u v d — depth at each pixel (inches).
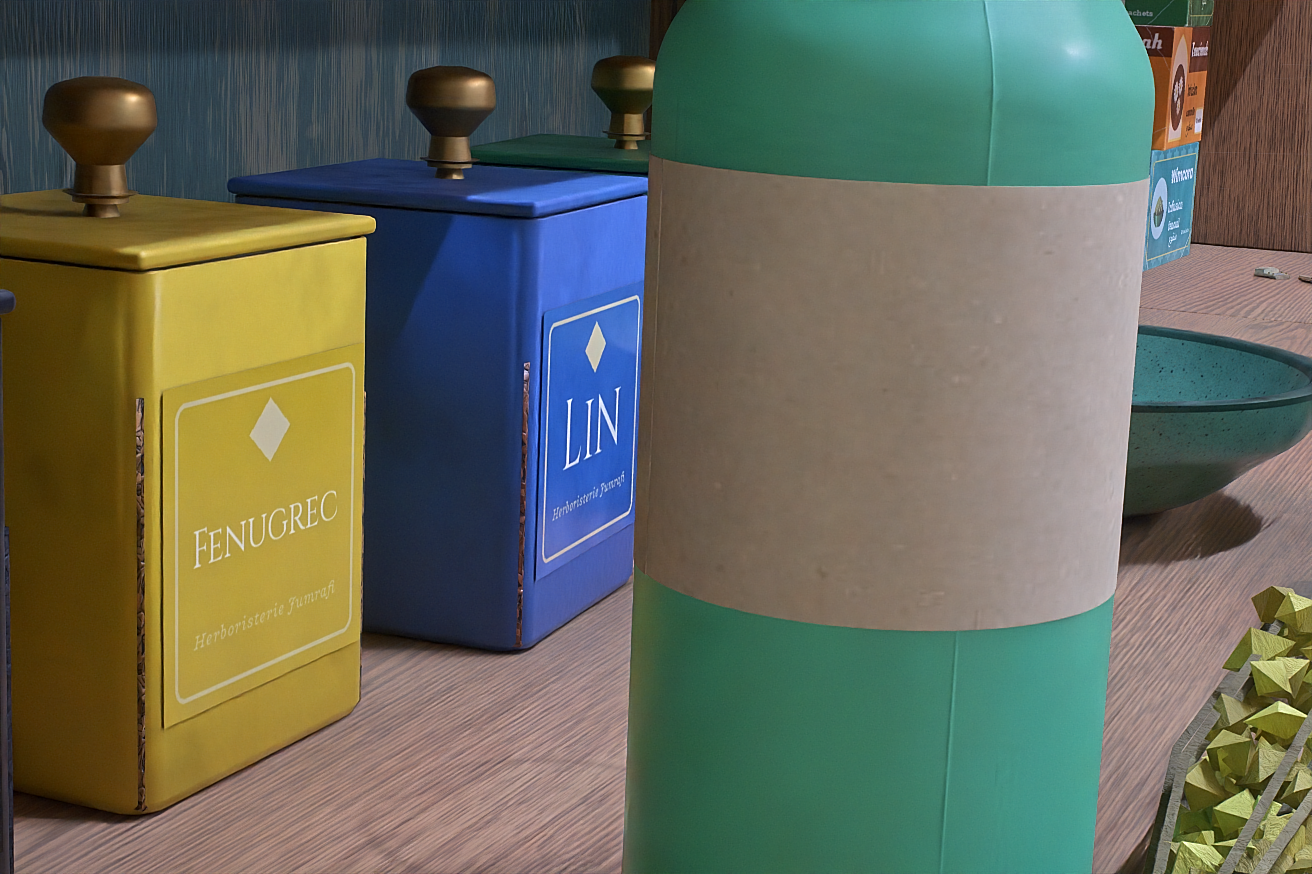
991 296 13.51
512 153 27.39
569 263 22.67
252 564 18.78
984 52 13.28
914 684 13.93
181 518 17.80
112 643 17.68
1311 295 52.85
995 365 13.61
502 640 22.63
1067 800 14.67
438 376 22.36
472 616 22.69
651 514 14.76
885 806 14.07
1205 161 62.13
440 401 22.40
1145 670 23.09
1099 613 14.65
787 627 13.99
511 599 22.55
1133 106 13.92
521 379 22.12
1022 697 14.18
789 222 13.55
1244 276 55.90
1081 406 14.01
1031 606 14.06
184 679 18.09
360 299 19.85
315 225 19.14
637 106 28.38
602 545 24.43
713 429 14.09
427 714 20.81
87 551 17.64
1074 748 14.63
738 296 13.82
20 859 17.12
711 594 14.26
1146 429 26.74
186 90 25.84
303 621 19.60
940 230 13.37
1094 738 14.92
